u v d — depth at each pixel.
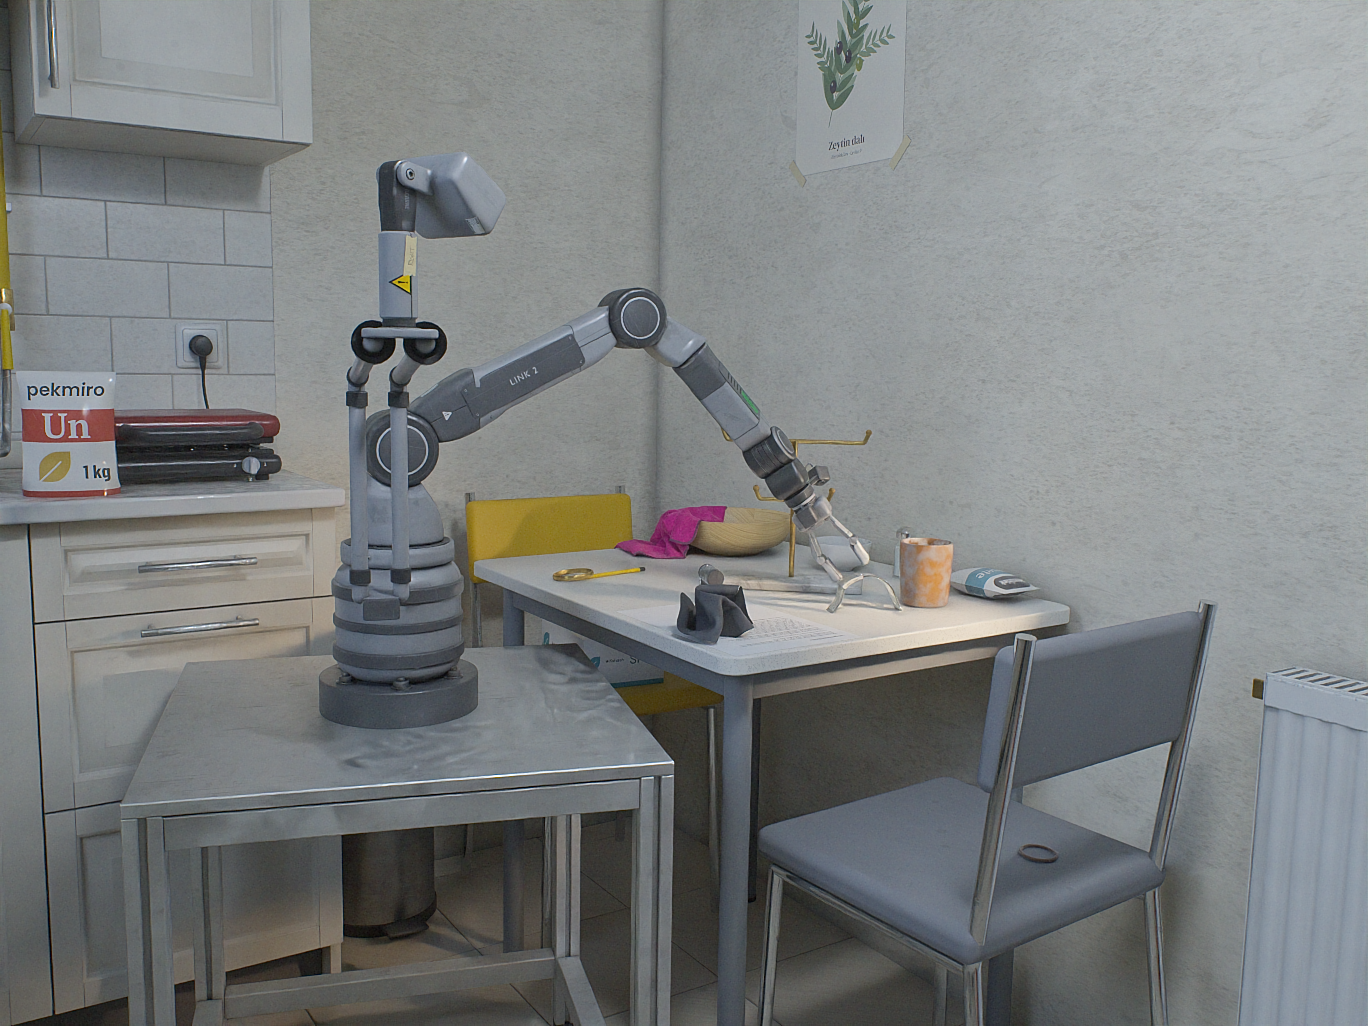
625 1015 2.067
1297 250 1.545
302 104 2.030
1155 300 1.721
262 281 2.336
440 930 2.358
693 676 1.649
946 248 2.053
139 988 1.267
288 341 2.376
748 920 2.422
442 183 1.038
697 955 2.278
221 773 1.334
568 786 1.369
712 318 2.644
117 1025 1.935
